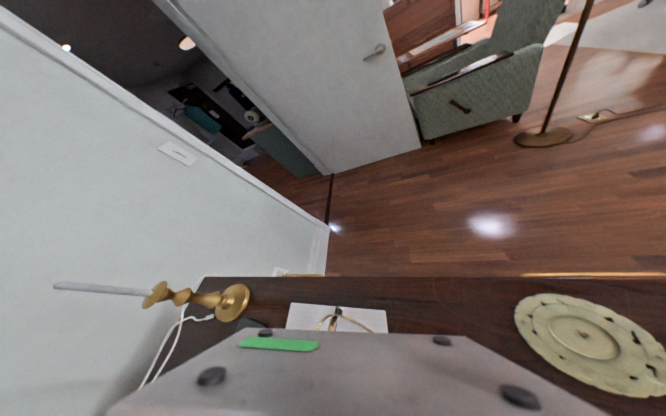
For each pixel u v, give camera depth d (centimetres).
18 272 37.2
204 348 35.0
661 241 67.2
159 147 66.9
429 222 114.4
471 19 370.2
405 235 115.8
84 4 126.6
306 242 121.4
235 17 100.1
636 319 16.2
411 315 23.8
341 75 121.2
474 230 99.2
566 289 19.2
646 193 77.9
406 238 114.1
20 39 48.0
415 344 6.6
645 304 16.5
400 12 196.7
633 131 96.7
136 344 46.8
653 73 114.1
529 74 109.2
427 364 5.2
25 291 37.2
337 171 202.3
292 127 157.6
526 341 17.9
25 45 48.3
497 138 135.5
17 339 35.0
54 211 43.3
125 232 52.1
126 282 49.0
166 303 54.2
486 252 89.7
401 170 160.0
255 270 82.6
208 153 81.1
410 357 5.6
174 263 59.0
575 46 79.6
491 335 19.4
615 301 17.3
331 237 143.6
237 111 460.7
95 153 52.4
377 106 137.5
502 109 128.0
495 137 137.0
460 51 146.1
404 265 103.4
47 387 35.8
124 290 26.8
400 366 5.1
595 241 75.1
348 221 147.1
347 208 158.3
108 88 58.8
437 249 101.2
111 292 25.9
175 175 68.2
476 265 88.0
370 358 5.5
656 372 14.0
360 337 7.2
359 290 29.1
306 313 30.4
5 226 37.7
